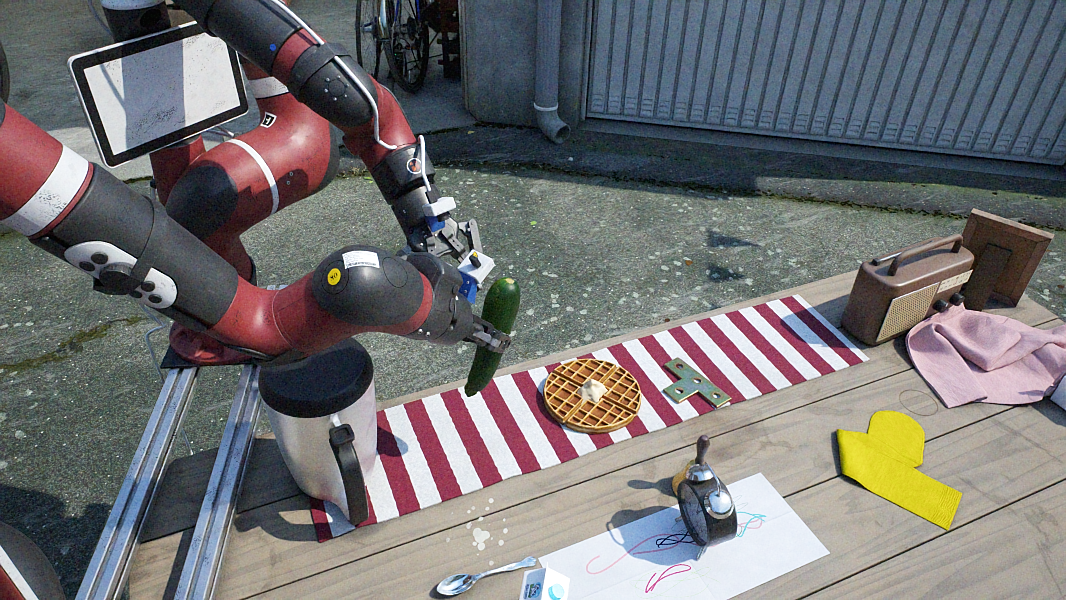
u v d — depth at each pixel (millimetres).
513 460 1222
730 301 2805
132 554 1059
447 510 1145
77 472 2105
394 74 4027
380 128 1053
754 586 1052
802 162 3742
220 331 803
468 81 4038
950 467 1234
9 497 2033
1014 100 3586
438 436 1259
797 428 1296
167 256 731
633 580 1056
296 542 1095
